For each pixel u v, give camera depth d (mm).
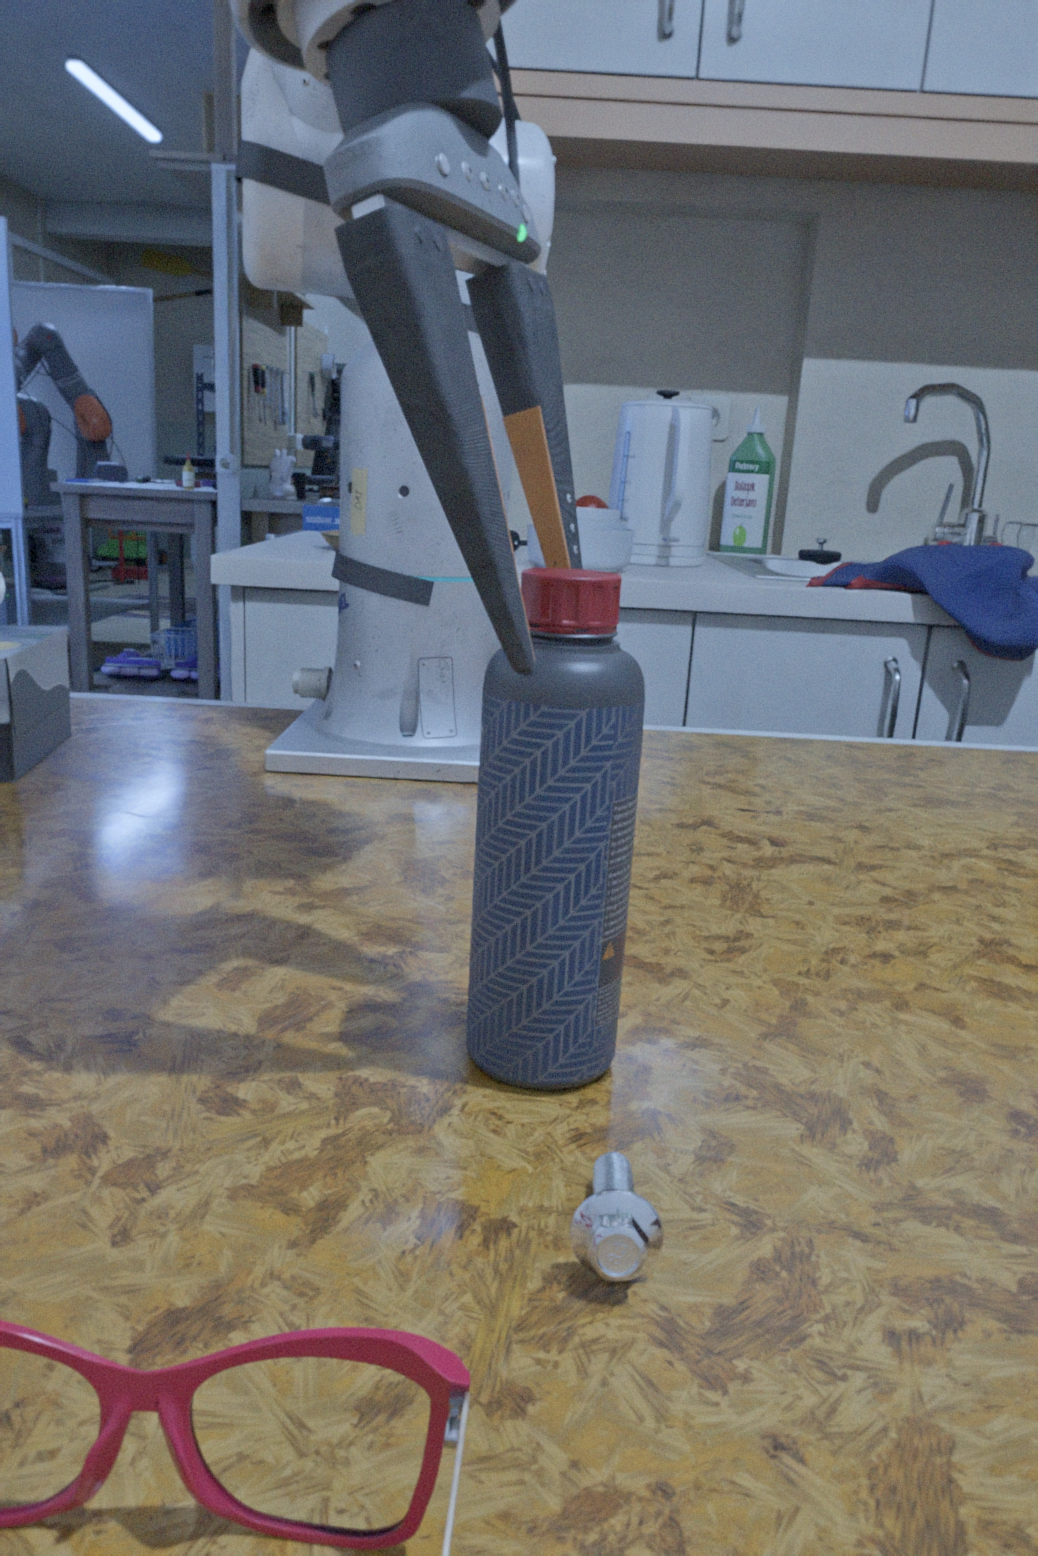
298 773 770
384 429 744
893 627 1522
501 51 425
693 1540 229
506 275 376
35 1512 223
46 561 8049
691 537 1724
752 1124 379
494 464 339
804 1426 258
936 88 1562
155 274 9589
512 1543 226
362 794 729
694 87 1568
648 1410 260
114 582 8795
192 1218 317
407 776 766
